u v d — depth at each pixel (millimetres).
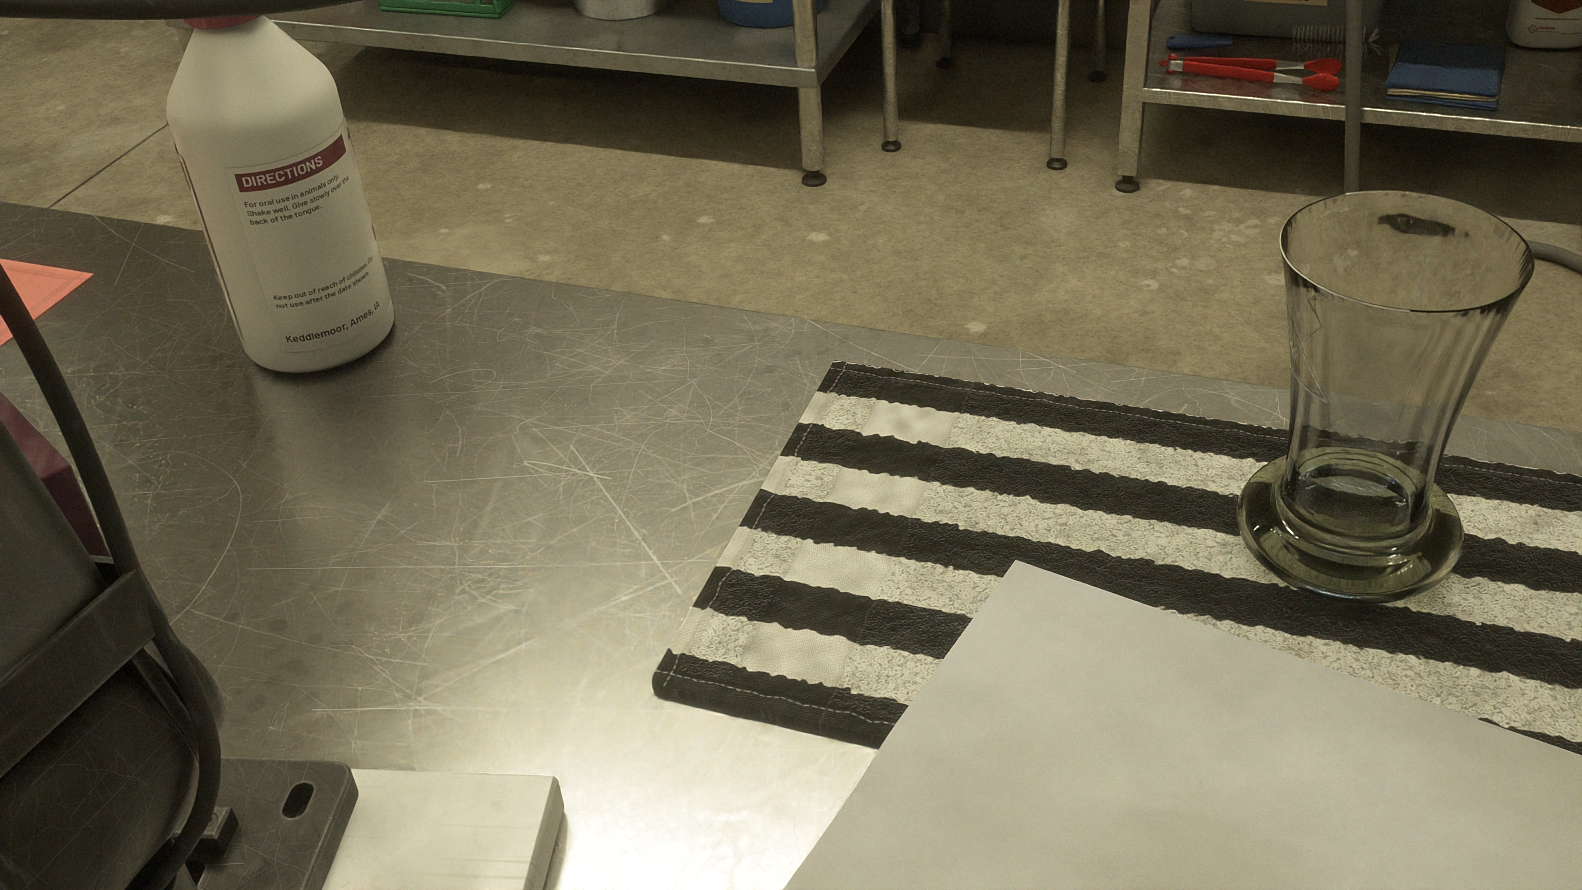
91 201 2841
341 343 715
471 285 775
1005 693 530
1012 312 2348
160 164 2942
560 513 629
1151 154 2712
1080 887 471
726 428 667
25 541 318
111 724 344
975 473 625
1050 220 2556
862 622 562
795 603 573
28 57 3406
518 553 612
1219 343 2248
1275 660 533
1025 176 2679
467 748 533
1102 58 2928
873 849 488
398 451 670
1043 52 3073
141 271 808
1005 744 512
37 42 3471
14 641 316
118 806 342
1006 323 2326
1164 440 634
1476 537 576
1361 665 530
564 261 2556
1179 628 549
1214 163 2671
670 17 2775
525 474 651
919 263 2477
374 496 646
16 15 269
